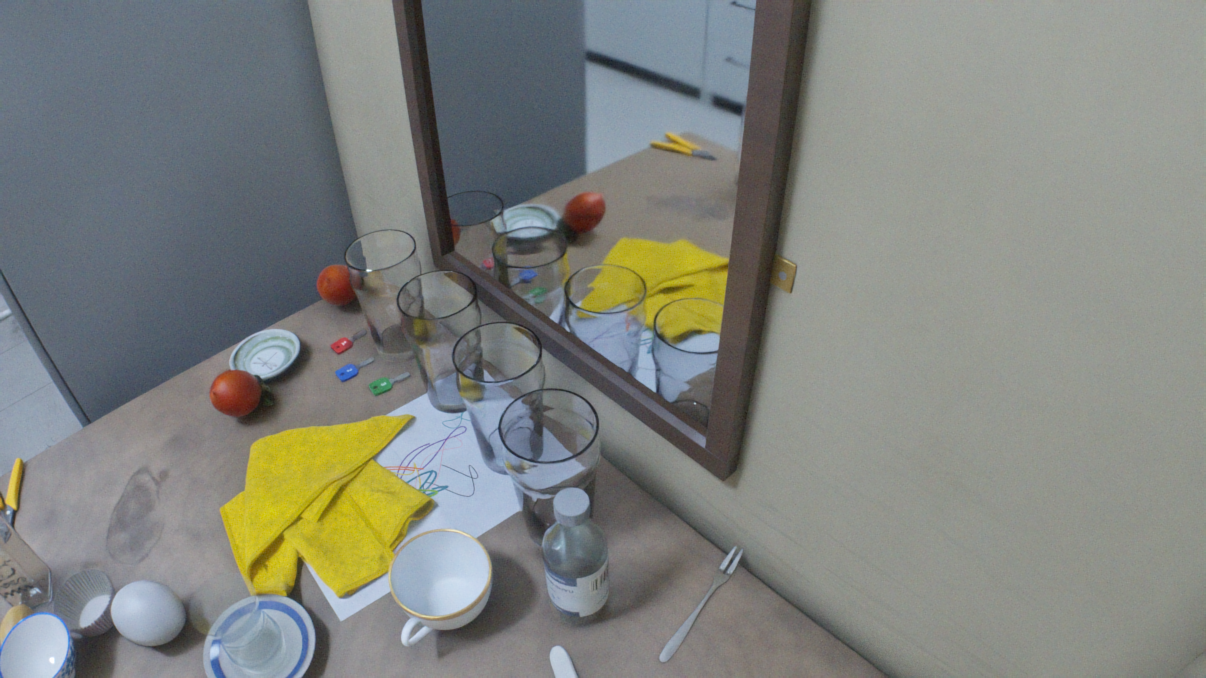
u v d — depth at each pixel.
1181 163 0.261
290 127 0.907
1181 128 0.255
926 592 0.517
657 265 0.563
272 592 0.612
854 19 0.351
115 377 0.876
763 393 0.554
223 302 0.957
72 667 0.524
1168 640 0.362
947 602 0.504
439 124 0.710
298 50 0.858
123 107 0.726
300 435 0.766
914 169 0.370
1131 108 0.268
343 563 0.662
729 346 0.529
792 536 0.614
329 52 0.851
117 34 0.679
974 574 0.470
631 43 0.467
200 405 0.828
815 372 0.502
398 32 0.665
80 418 0.860
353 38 0.783
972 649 0.505
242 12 0.777
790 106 0.401
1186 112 0.250
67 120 0.682
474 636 0.619
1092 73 0.275
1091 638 0.411
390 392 0.852
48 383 1.874
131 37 0.693
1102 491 0.364
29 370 1.915
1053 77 0.289
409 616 0.586
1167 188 0.271
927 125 0.352
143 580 0.587
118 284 0.824
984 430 0.413
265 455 0.744
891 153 0.376
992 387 0.395
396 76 0.748
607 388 0.690
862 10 0.345
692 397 0.612
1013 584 0.446
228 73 0.805
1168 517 0.336
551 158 0.598
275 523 0.679
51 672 0.534
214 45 0.773
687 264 0.536
